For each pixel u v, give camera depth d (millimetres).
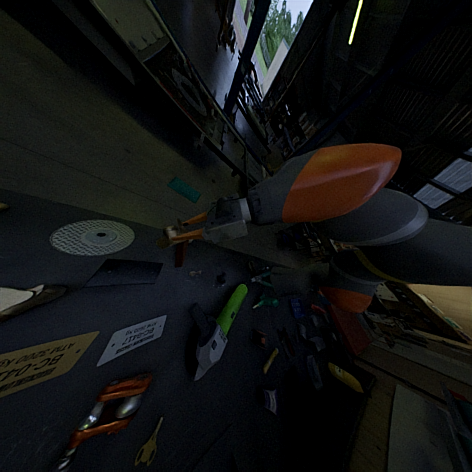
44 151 1050
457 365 1898
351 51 6494
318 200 175
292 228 2890
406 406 875
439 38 4260
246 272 706
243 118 5601
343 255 489
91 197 1062
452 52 4059
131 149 1441
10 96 1103
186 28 3932
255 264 796
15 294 242
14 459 264
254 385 508
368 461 618
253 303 650
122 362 322
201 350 364
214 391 418
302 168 179
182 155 1960
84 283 324
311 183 169
